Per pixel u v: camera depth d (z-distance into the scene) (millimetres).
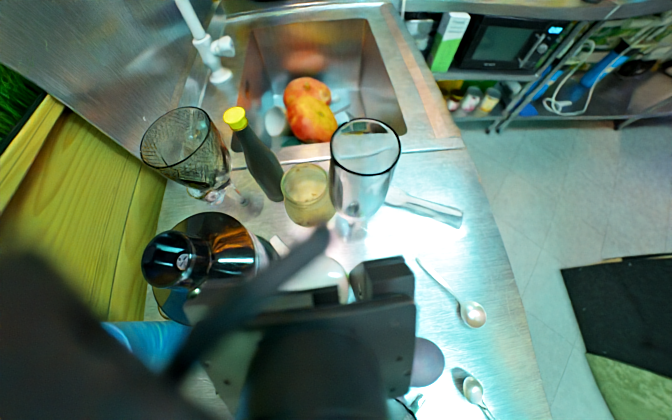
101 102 259
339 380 65
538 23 748
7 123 175
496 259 318
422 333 285
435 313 294
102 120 262
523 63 894
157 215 389
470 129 1469
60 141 219
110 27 266
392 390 104
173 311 196
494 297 297
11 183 168
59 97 204
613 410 794
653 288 673
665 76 1430
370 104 729
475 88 1217
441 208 351
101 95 259
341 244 338
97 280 254
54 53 199
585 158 1354
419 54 517
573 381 858
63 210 220
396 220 350
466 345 275
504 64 947
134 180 339
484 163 1357
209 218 232
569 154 1370
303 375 65
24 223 181
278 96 871
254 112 614
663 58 1315
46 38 193
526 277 1072
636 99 1338
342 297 179
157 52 372
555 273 1068
